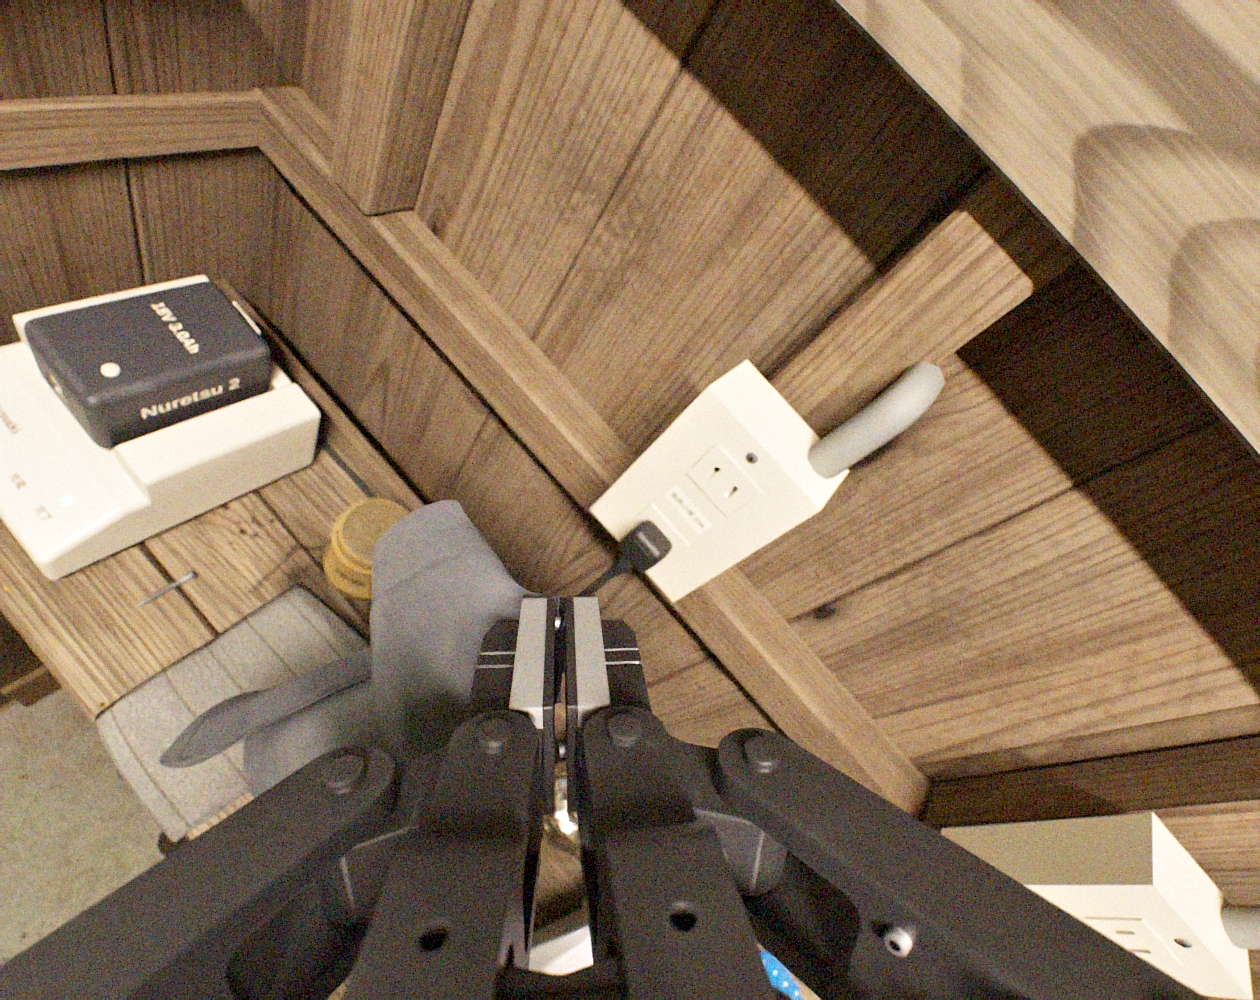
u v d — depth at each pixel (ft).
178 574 1.382
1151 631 0.968
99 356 1.139
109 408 1.129
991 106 0.614
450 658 0.431
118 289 1.582
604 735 0.272
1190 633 0.933
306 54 1.427
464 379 1.702
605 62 1.025
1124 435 0.860
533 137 1.182
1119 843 0.917
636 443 1.441
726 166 1.000
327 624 1.431
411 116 1.227
